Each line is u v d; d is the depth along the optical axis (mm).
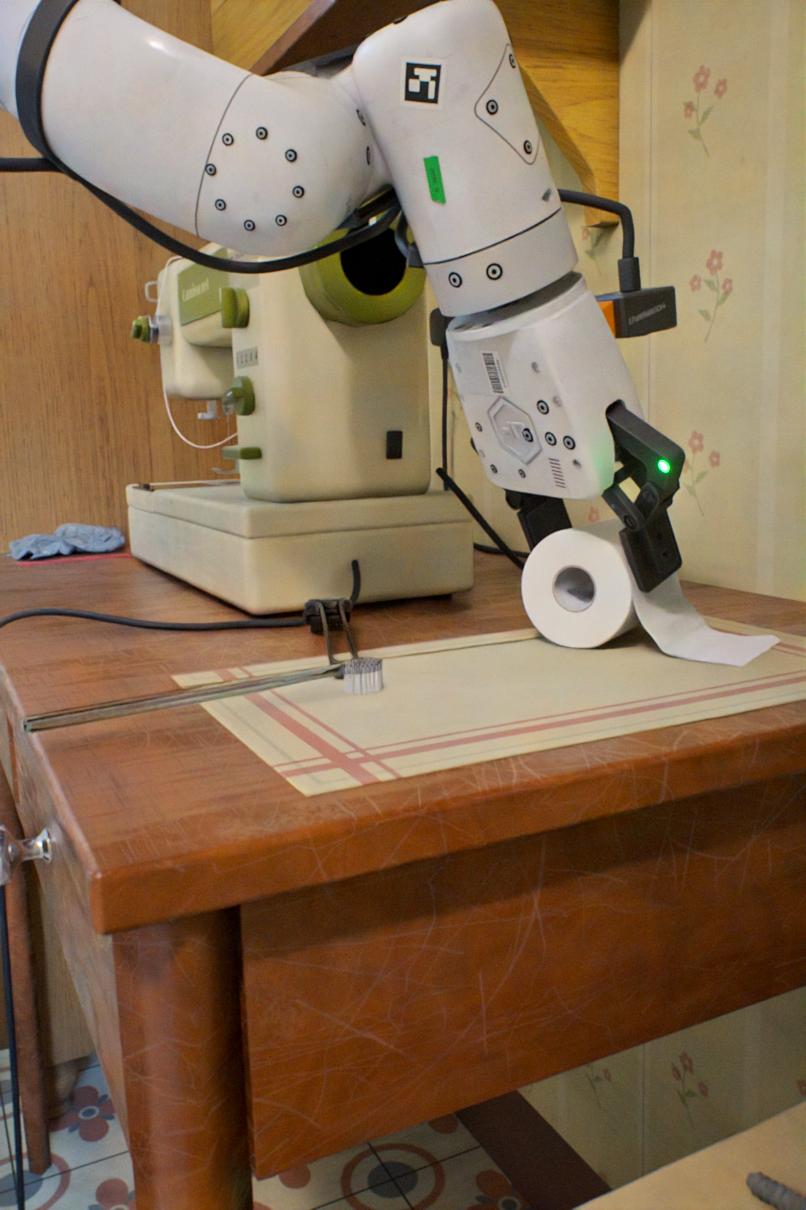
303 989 364
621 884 423
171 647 626
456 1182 1213
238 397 713
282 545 696
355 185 479
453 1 459
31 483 1208
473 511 732
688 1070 892
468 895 390
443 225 495
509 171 482
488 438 582
